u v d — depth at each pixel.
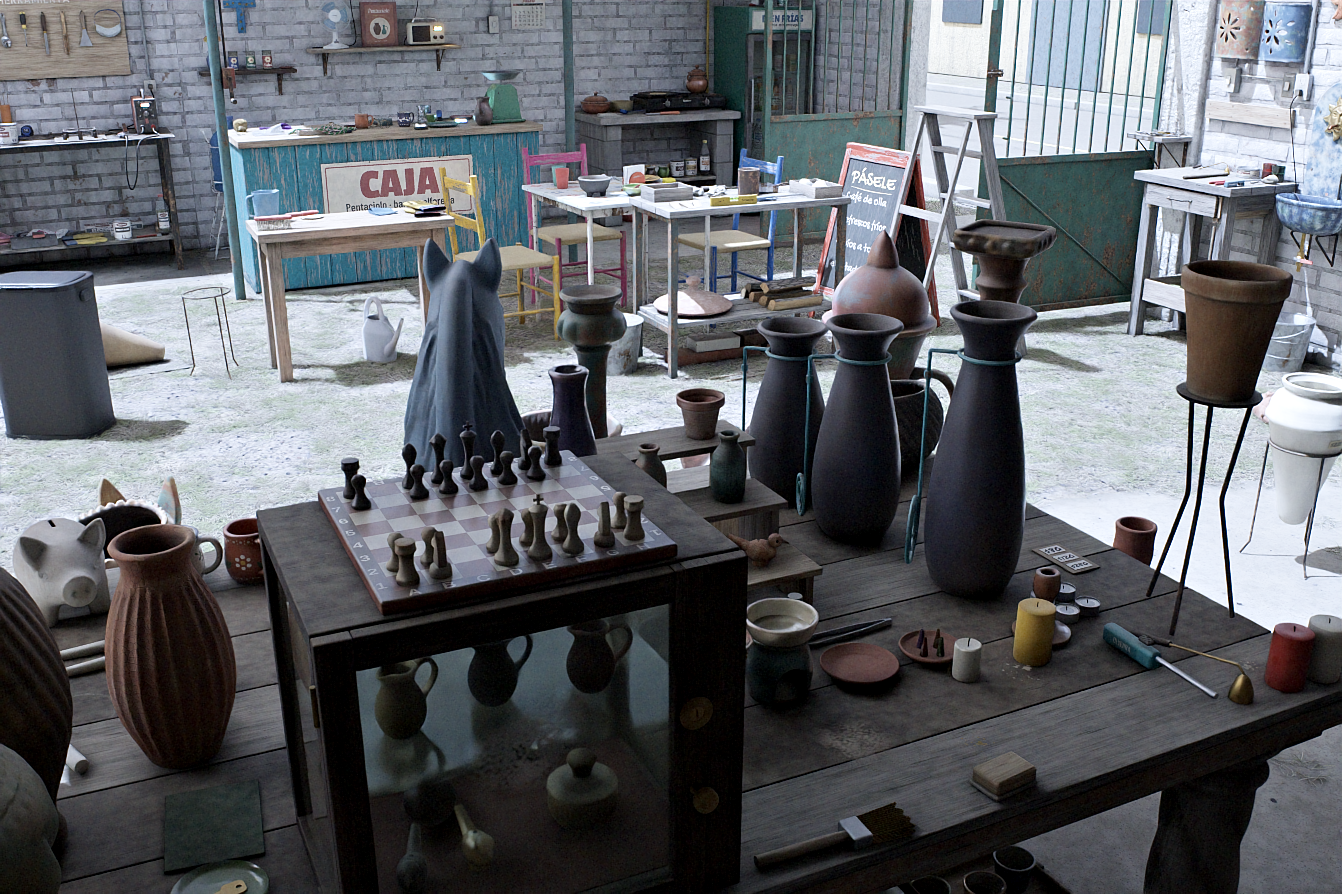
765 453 2.335
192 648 1.509
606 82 9.608
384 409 5.462
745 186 5.889
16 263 8.239
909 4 8.480
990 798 1.517
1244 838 2.711
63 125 8.102
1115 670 1.799
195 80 8.362
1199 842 1.864
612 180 6.760
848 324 2.163
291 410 5.415
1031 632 1.793
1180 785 1.862
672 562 1.218
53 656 1.342
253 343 6.451
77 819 1.474
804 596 1.969
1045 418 5.324
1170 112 6.594
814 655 1.844
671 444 2.069
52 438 5.078
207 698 1.535
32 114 8.001
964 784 1.545
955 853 1.485
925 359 6.170
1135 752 1.605
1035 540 2.218
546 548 1.187
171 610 1.495
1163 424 5.231
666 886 1.325
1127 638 1.830
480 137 7.703
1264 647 1.856
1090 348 6.359
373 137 7.408
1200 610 1.968
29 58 7.875
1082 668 1.805
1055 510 4.415
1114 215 6.810
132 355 6.007
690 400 2.114
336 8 8.502
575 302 2.167
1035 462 4.858
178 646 1.499
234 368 6.037
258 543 2.022
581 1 9.324
